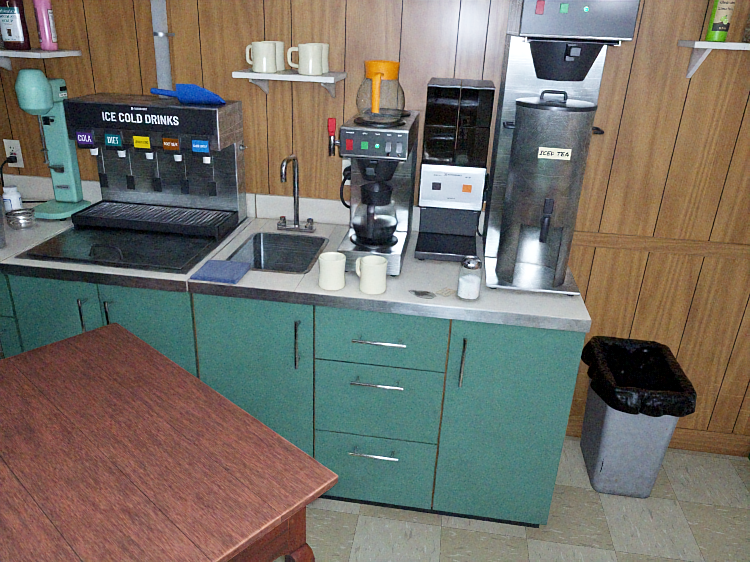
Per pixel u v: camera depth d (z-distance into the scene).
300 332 1.921
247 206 2.489
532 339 1.812
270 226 2.405
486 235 2.094
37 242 2.143
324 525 2.174
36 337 2.083
